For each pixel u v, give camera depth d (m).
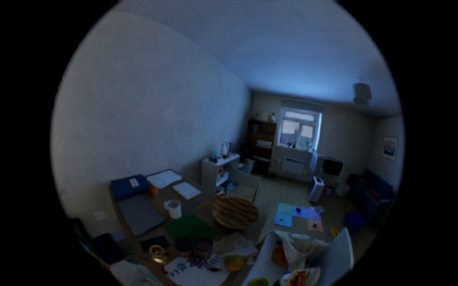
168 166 1.152
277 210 1.556
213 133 1.815
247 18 0.564
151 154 0.944
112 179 0.569
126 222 0.328
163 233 0.382
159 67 0.787
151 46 0.608
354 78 0.651
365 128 1.453
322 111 2.257
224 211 0.637
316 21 0.285
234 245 0.395
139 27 0.373
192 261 0.269
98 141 0.447
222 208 0.646
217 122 1.854
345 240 0.142
